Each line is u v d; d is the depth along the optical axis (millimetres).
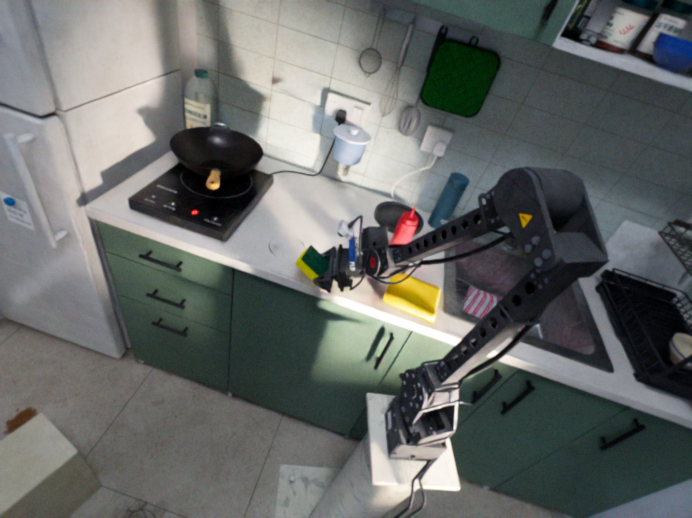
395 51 1101
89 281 1202
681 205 1175
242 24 1157
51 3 771
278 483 1345
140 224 987
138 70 1074
